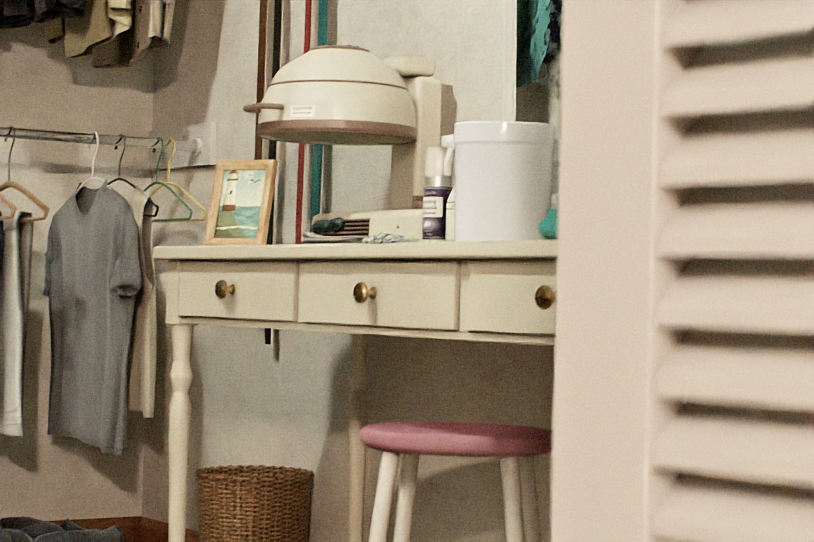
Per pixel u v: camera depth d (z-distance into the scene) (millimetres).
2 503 4382
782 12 614
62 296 4314
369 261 2835
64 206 4288
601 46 676
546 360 3235
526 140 2658
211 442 4292
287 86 3273
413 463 3023
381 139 3490
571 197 686
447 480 3479
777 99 615
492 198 2659
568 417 683
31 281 4424
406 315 2744
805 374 608
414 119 3343
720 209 647
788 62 625
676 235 649
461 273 2641
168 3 4087
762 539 614
